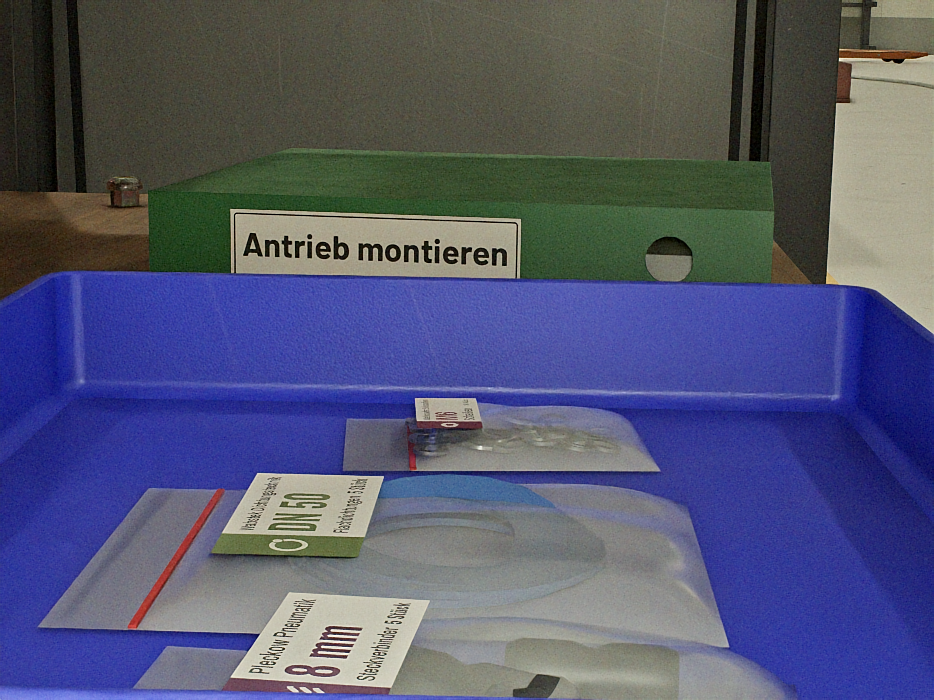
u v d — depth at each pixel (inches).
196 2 63.54
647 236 34.12
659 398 25.50
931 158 180.38
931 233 119.48
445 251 34.81
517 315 25.37
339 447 22.88
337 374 25.60
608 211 34.15
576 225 34.30
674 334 25.37
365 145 64.63
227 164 65.15
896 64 494.35
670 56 63.06
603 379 25.52
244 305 25.44
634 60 63.18
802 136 52.46
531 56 63.36
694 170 41.79
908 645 16.05
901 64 495.05
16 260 39.77
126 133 65.05
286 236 35.29
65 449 22.56
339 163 42.18
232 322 25.49
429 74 63.76
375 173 39.85
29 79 54.91
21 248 41.68
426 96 63.99
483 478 19.46
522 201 34.63
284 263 35.40
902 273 101.08
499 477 21.55
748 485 21.36
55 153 63.67
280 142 64.79
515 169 41.34
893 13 604.44
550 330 25.40
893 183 153.66
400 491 19.21
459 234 34.70
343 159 43.27
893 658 15.73
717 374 25.47
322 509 18.28
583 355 25.46
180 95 64.53
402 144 64.54
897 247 112.15
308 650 13.28
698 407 25.38
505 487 19.21
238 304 25.44
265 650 13.27
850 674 15.33
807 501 20.70
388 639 13.54
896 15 604.51
